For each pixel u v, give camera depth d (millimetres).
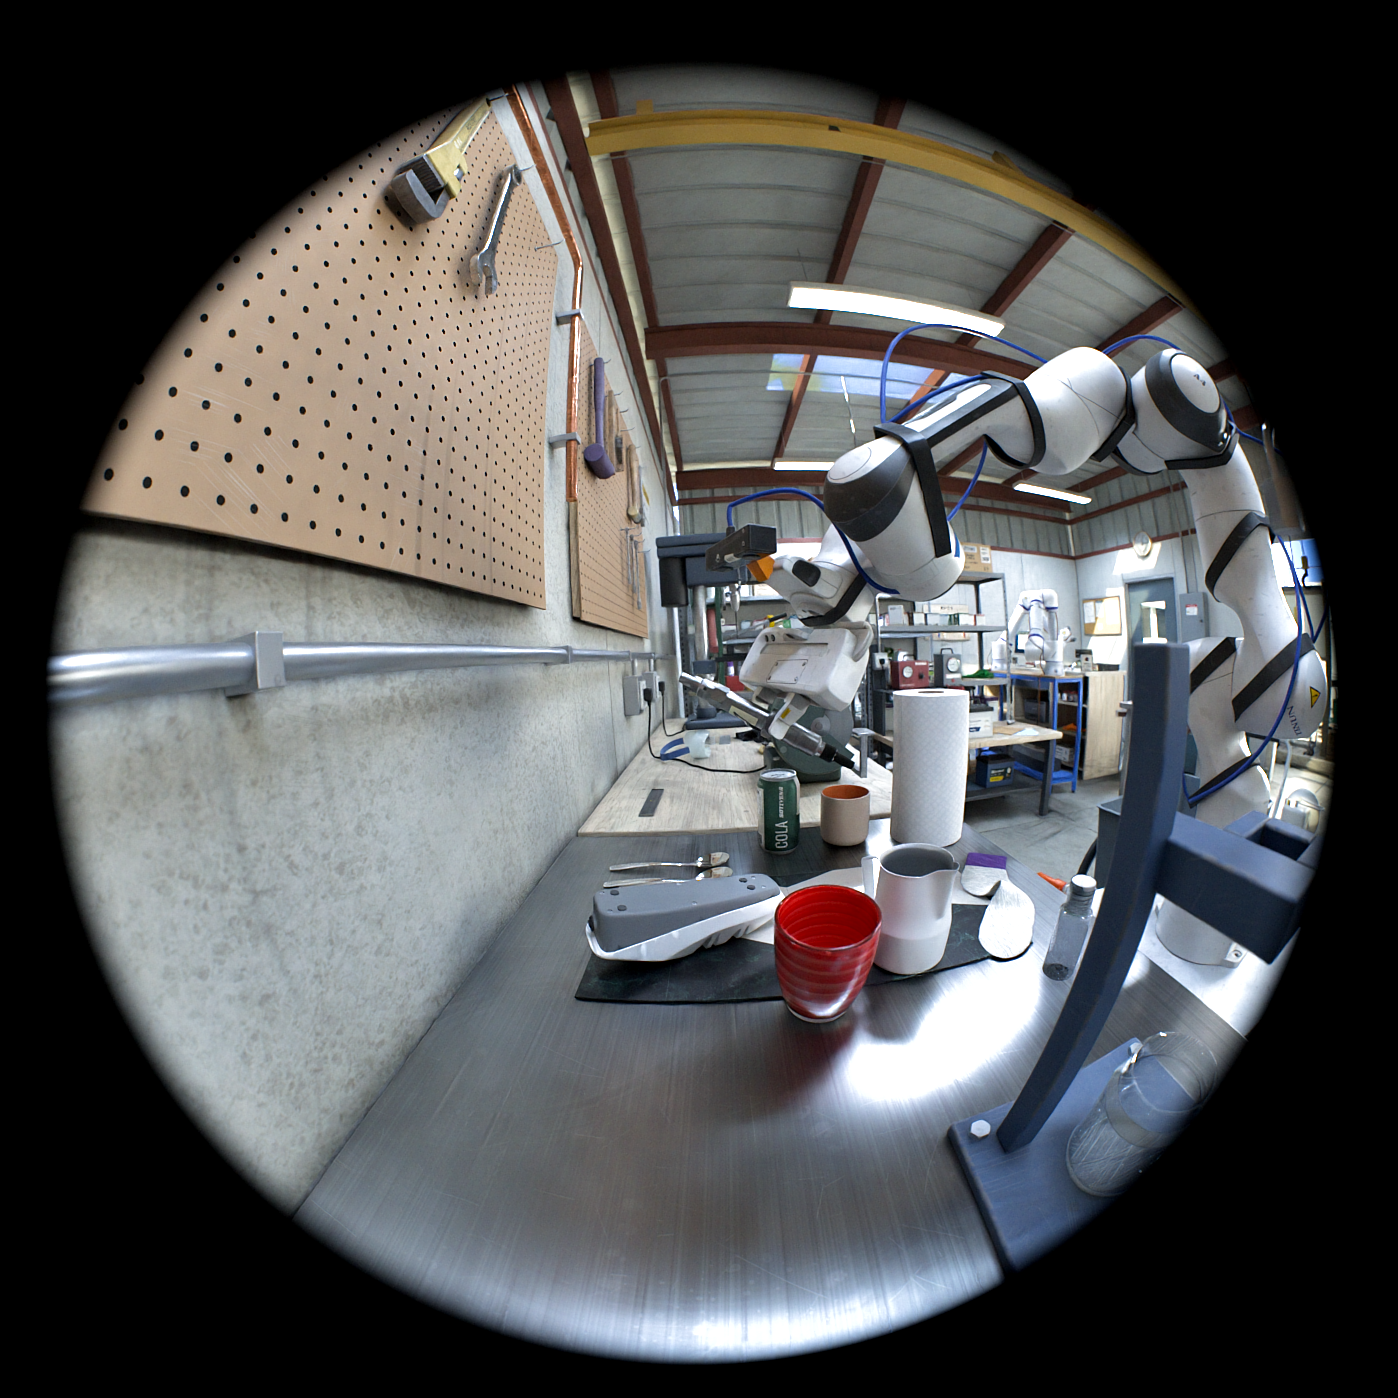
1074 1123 122
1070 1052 115
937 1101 195
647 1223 136
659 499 2717
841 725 890
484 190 260
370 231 145
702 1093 242
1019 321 1650
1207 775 276
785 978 299
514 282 417
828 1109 213
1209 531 230
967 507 4535
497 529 478
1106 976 110
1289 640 149
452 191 180
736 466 4808
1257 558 175
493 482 458
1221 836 83
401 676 338
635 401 1785
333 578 248
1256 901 50
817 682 399
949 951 355
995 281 1375
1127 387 230
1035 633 2984
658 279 1762
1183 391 159
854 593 442
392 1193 118
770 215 1257
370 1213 95
